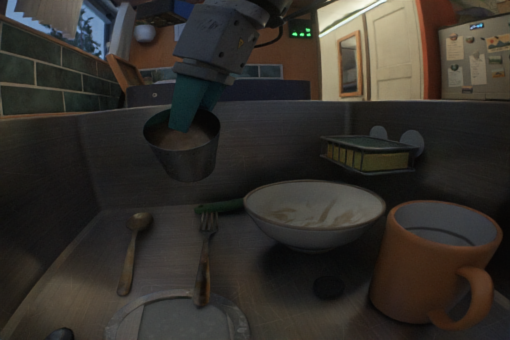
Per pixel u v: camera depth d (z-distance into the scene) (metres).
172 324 0.158
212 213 0.350
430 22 1.016
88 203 0.339
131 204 0.386
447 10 0.996
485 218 0.138
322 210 0.320
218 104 0.357
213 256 0.257
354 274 0.212
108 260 0.240
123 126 0.343
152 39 0.841
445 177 0.221
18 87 0.315
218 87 0.242
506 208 0.150
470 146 0.186
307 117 0.386
